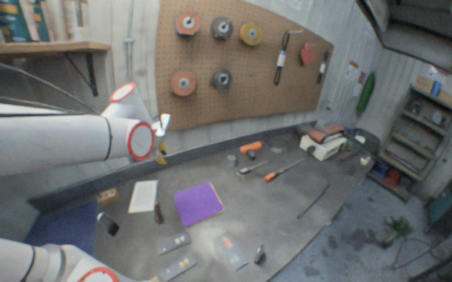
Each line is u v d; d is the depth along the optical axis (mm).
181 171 628
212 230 450
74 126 57
